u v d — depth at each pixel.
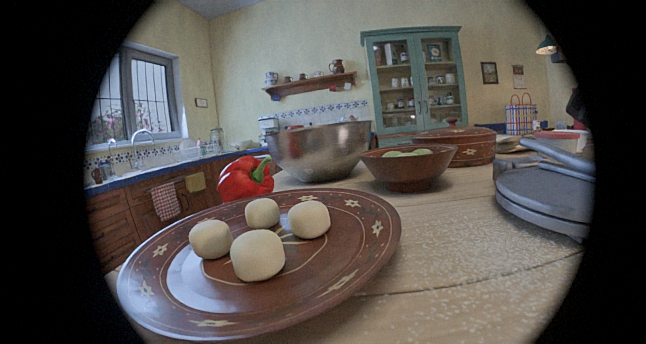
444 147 0.349
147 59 1.681
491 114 2.497
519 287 0.100
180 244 0.186
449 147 0.333
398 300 0.117
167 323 0.077
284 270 0.144
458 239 0.169
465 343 0.078
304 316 0.081
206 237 0.156
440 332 0.088
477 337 0.079
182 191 1.506
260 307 0.107
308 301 0.100
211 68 2.697
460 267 0.134
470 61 2.375
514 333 0.073
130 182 1.015
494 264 0.127
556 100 2.183
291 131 0.383
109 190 0.889
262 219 0.212
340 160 0.417
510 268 0.118
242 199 0.286
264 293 0.121
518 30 2.165
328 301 0.091
